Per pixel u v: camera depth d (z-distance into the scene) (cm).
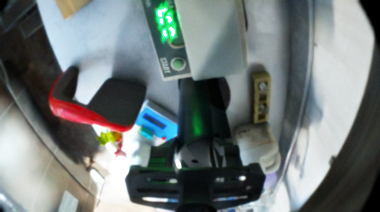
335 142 25.7
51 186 121.4
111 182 254.9
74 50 40.2
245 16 34.4
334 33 20.7
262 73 42.1
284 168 53.8
